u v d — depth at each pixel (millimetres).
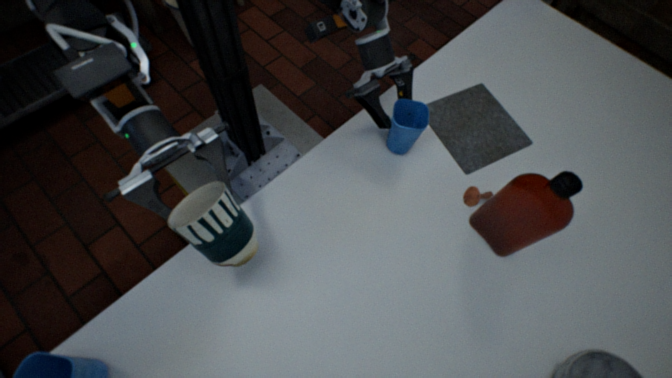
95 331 496
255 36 1759
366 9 516
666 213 661
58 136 1415
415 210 622
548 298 570
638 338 553
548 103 764
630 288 589
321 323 525
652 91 808
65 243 1227
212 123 943
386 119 598
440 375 506
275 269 556
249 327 515
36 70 1312
